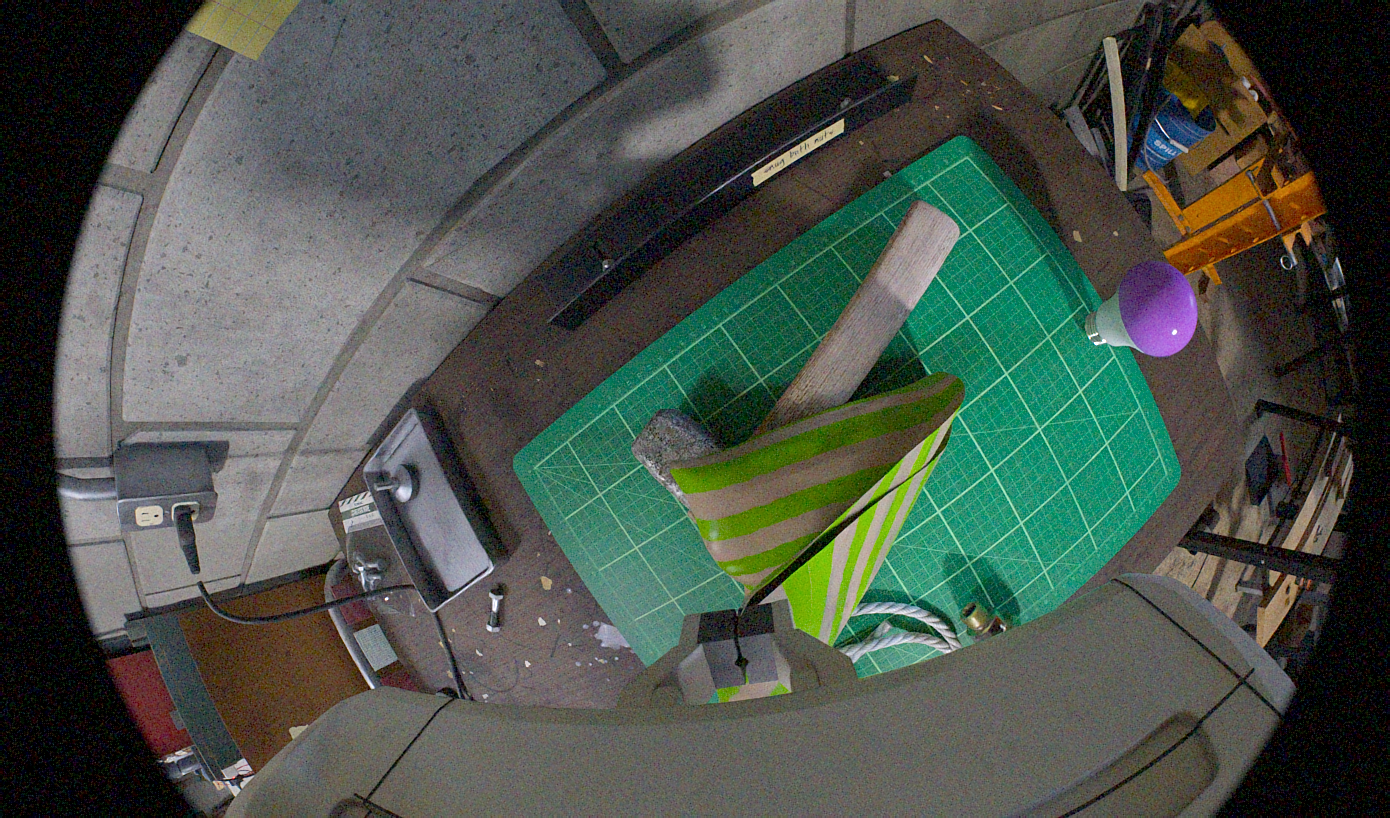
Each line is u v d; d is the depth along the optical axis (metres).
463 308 0.333
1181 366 0.218
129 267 0.064
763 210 0.304
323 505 0.413
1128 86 0.768
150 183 0.053
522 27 0.148
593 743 0.059
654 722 0.064
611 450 0.324
